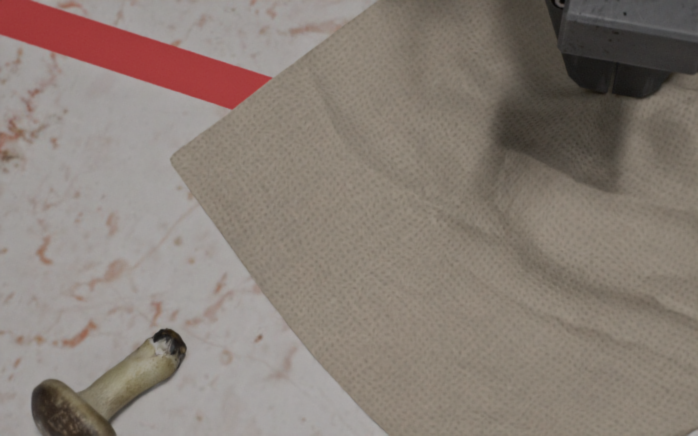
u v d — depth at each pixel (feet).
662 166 1.908
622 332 1.929
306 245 2.031
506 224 1.970
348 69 2.093
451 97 2.066
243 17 2.124
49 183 2.075
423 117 2.066
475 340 1.982
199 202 2.054
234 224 2.043
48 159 2.084
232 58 2.109
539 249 1.939
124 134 2.088
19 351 2.016
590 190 1.924
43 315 2.027
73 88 2.109
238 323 2.012
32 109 2.104
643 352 1.925
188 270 2.034
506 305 1.972
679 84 2.022
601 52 1.570
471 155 2.032
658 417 1.917
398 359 1.985
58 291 2.035
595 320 1.936
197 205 2.057
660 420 1.917
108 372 1.952
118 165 2.077
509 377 1.965
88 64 2.118
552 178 1.936
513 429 1.937
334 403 1.978
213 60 2.109
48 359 2.012
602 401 1.931
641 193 1.901
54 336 2.019
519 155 1.982
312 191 2.050
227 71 2.104
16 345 2.019
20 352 2.016
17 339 2.021
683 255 1.879
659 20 1.517
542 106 2.010
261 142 2.071
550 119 1.976
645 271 1.897
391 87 2.083
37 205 2.068
